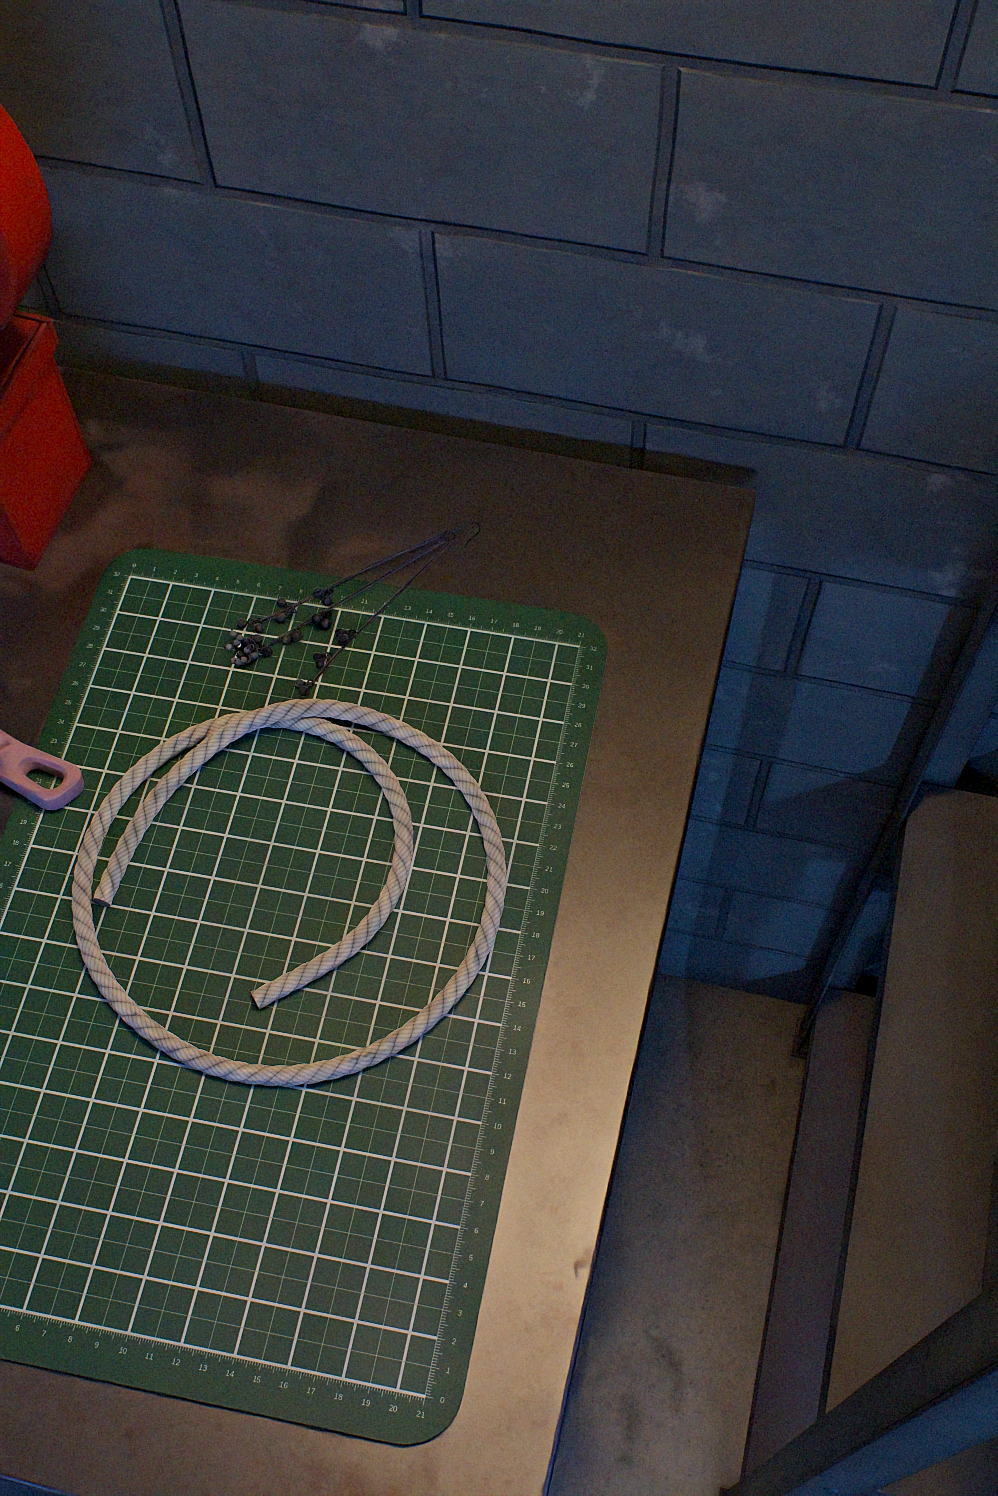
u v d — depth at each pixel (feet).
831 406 3.032
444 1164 2.547
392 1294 2.454
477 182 2.771
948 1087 3.603
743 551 3.117
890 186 2.572
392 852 2.811
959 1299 3.385
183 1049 2.614
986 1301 2.047
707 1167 5.332
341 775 2.887
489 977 2.696
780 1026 5.559
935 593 3.442
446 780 2.877
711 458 3.242
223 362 3.354
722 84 2.485
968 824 3.914
